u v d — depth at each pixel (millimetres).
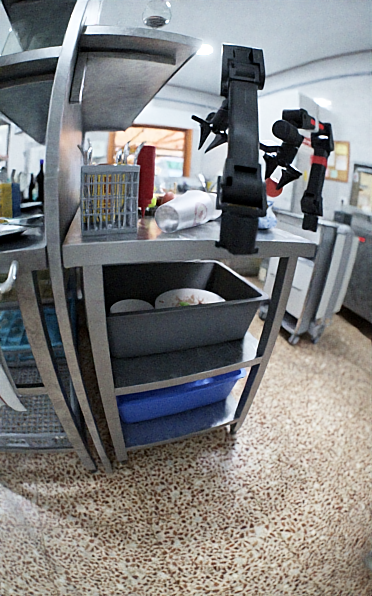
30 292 380
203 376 662
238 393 1175
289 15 963
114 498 612
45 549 329
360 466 635
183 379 639
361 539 283
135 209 462
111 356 687
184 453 839
